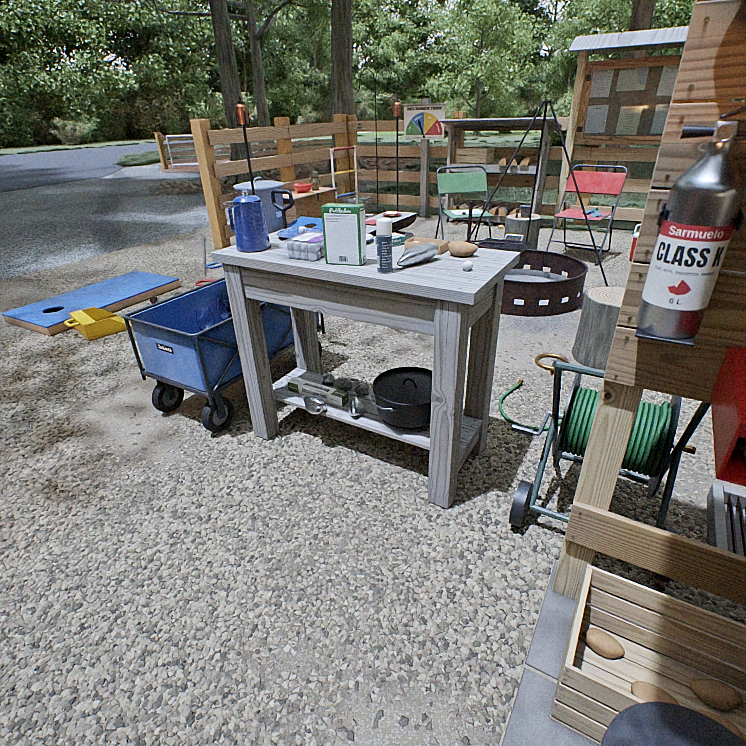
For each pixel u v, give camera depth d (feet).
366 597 4.995
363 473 6.712
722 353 3.161
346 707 4.071
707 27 2.528
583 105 17.641
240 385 8.965
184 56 122.328
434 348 5.063
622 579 4.193
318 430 7.644
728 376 2.902
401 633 4.637
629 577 5.124
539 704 4.044
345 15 34.881
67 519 6.083
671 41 15.040
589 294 9.014
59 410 8.388
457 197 21.688
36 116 100.213
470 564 5.320
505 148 19.848
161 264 16.584
